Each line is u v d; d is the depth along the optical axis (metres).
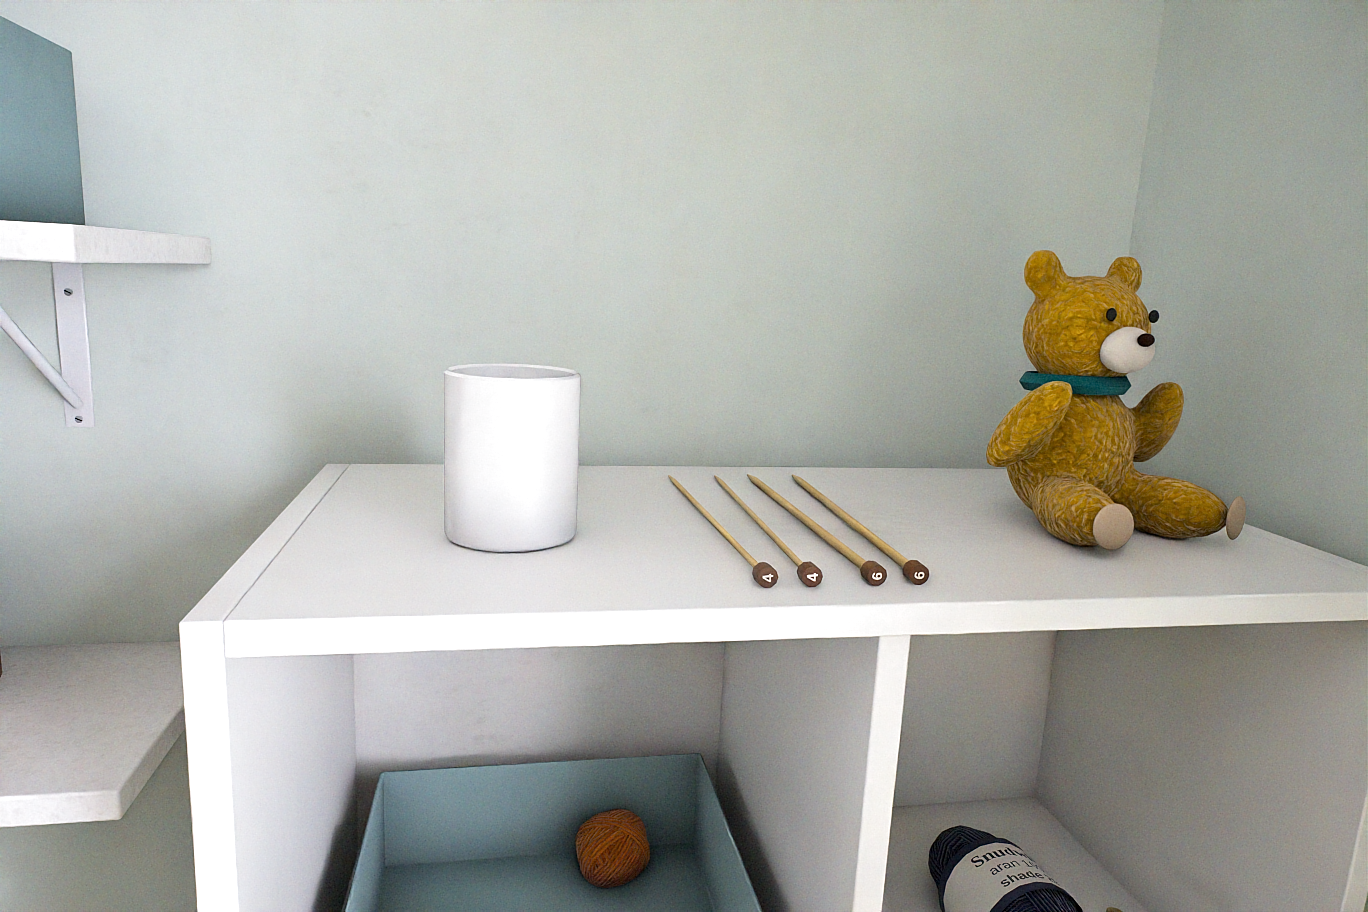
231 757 0.412
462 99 0.699
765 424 0.802
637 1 0.709
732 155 0.748
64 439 0.692
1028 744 0.889
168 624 0.735
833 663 0.534
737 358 0.785
